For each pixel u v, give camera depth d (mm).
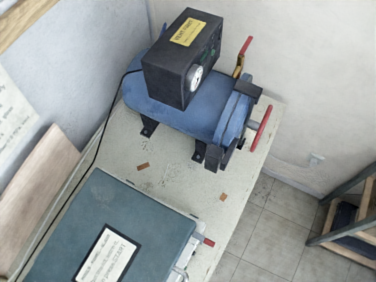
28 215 763
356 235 1001
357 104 875
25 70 614
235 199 850
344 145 1090
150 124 922
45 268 586
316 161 1264
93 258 598
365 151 1042
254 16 816
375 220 819
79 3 676
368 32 642
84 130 977
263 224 1528
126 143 953
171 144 947
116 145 950
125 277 581
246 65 1022
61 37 678
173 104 680
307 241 1437
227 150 722
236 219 820
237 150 929
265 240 1484
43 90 704
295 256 1431
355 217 1230
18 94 587
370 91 798
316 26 727
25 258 762
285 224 1522
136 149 941
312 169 1380
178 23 642
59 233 629
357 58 732
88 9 720
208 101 710
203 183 878
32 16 525
